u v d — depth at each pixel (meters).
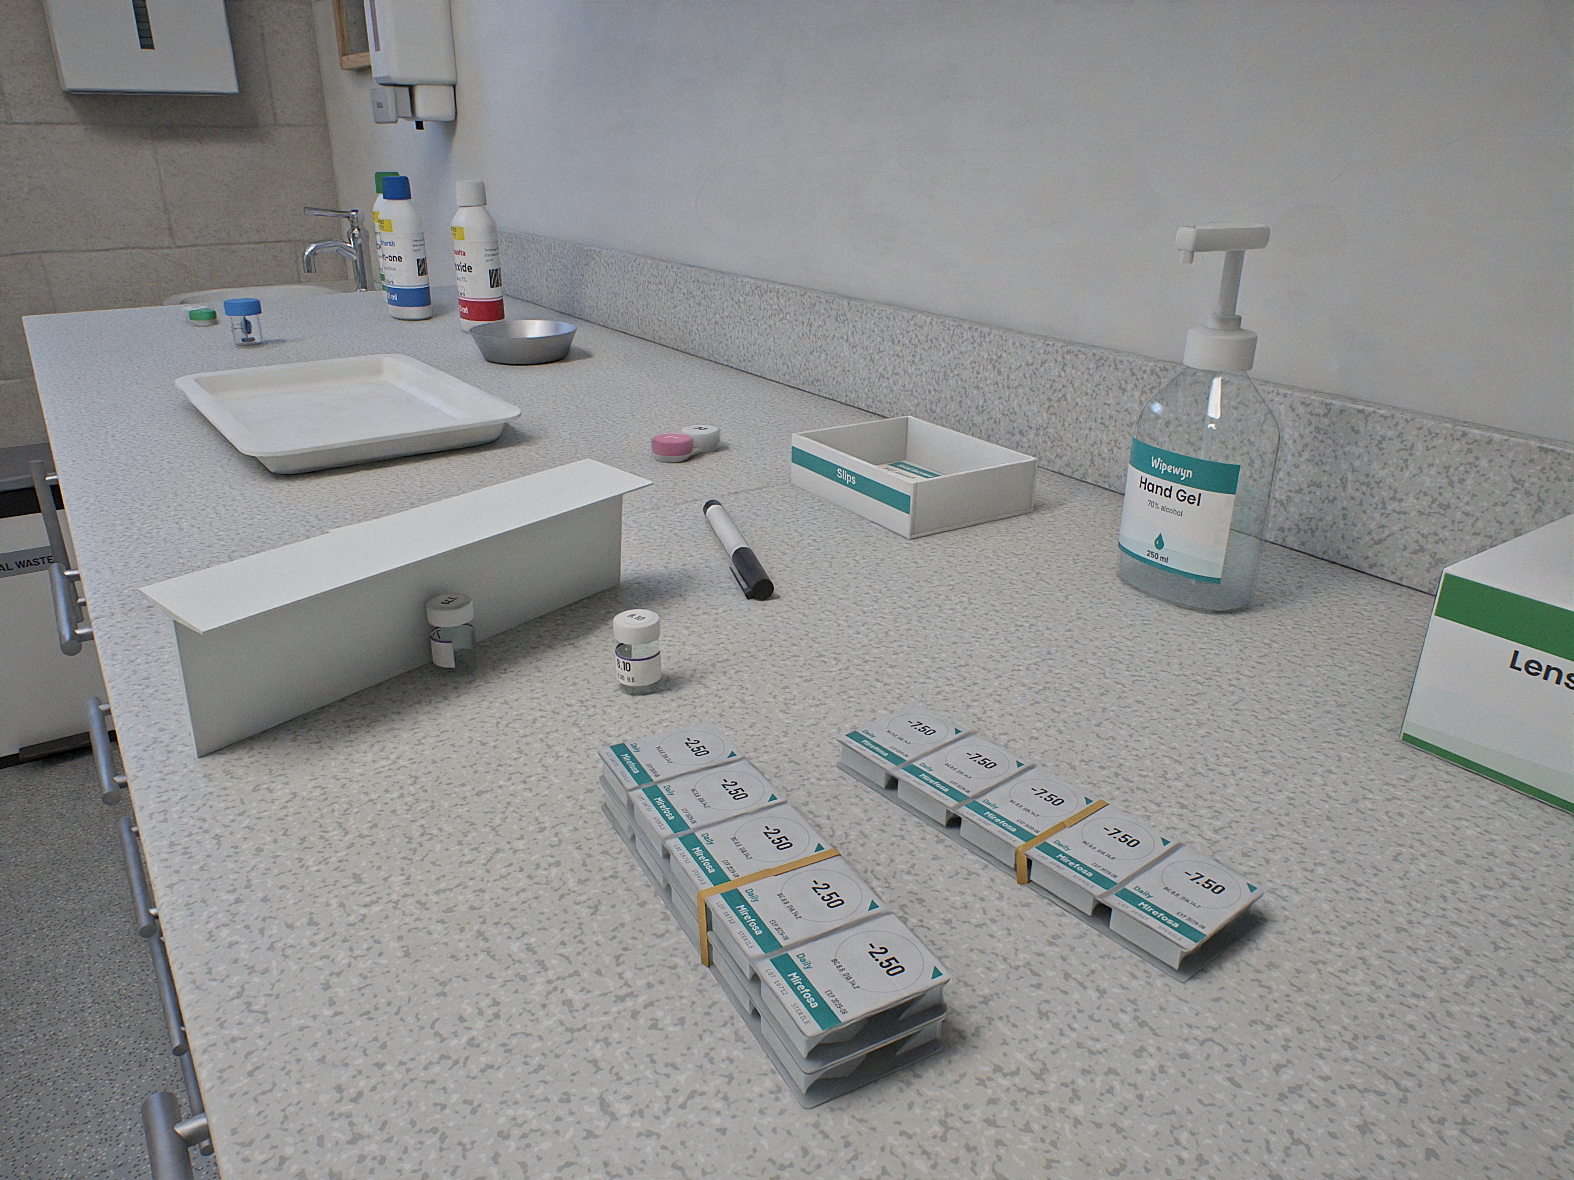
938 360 0.850
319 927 0.328
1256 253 0.633
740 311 1.069
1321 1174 0.253
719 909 0.302
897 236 0.884
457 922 0.331
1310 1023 0.296
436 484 0.737
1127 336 0.720
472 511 0.490
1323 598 0.570
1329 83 0.578
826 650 0.507
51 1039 1.445
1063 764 0.418
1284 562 0.618
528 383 1.031
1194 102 0.645
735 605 0.554
